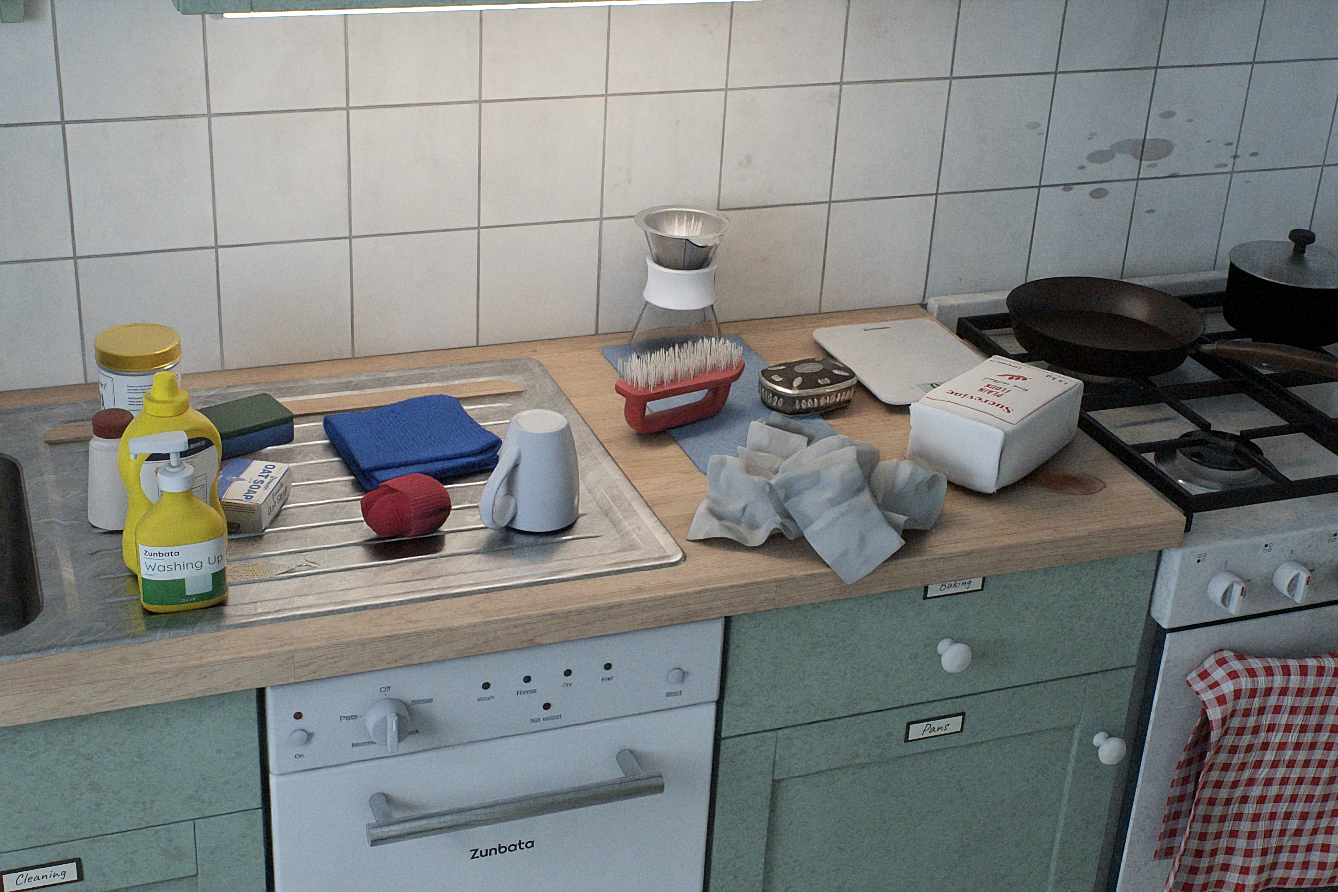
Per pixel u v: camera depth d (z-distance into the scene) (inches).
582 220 88.33
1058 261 99.18
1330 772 83.65
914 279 96.42
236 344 84.85
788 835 79.18
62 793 65.55
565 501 73.38
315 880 70.79
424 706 68.97
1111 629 80.31
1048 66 93.80
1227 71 97.81
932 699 78.34
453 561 71.29
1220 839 83.51
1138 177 98.69
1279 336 94.45
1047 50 93.39
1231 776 81.66
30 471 75.38
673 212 87.67
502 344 89.62
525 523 73.30
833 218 93.15
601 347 89.62
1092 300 97.06
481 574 70.04
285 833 69.38
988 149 94.64
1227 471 83.80
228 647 64.87
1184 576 79.16
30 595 72.72
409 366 86.76
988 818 83.05
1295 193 102.91
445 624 66.96
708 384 81.15
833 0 88.07
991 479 77.26
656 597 69.56
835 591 72.47
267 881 72.66
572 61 84.77
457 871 73.03
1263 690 79.87
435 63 82.55
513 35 83.27
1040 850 85.15
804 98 89.73
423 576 70.18
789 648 74.42
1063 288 96.83
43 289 80.67
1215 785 81.69
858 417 84.44
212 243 82.45
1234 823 83.30
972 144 94.18
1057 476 80.15
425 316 87.57
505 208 86.68
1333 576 82.42
